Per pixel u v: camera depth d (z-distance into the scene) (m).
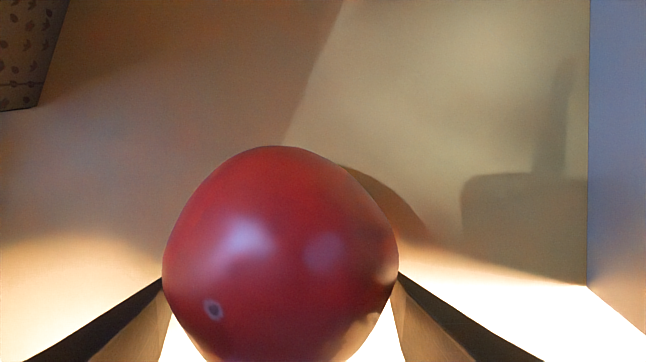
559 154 0.145
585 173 0.146
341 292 0.085
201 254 0.087
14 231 0.150
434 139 0.144
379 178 0.146
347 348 0.093
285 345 0.086
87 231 0.150
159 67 0.140
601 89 0.133
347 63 0.140
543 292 0.154
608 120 0.131
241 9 0.137
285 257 0.083
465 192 0.147
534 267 0.152
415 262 0.152
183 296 0.089
